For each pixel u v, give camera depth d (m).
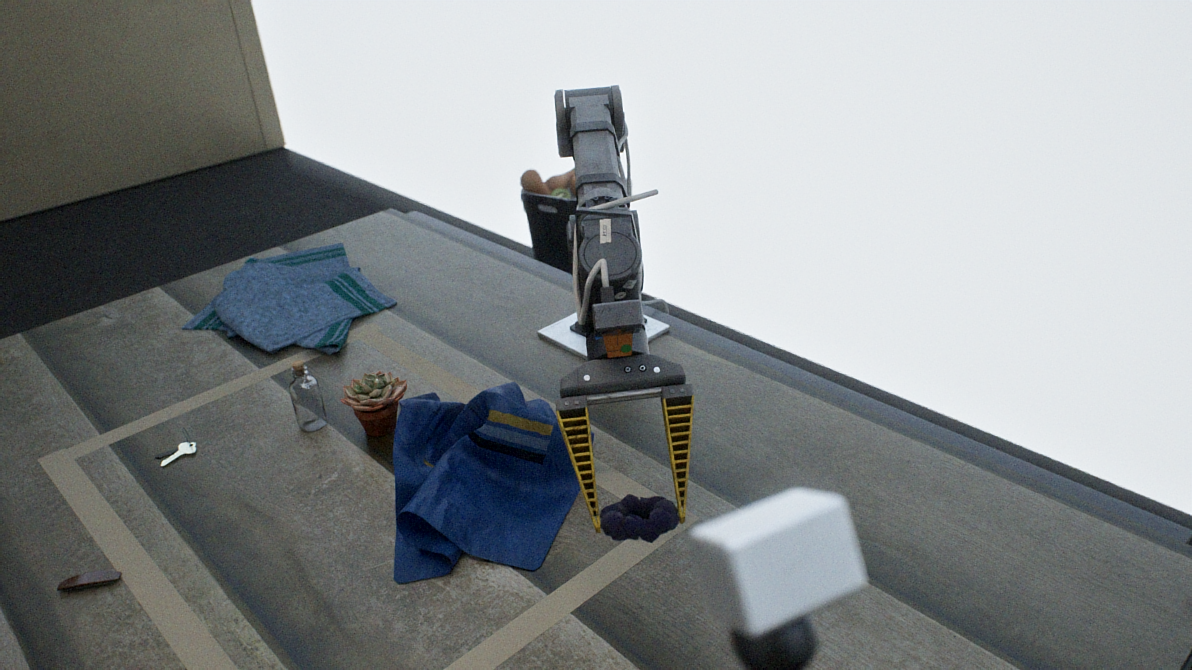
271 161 4.903
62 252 3.898
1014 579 0.913
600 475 1.107
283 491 1.120
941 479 1.059
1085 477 2.158
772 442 1.145
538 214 2.624
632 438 1.172
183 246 3.870
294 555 1.015
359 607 0.938
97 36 4.315
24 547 1.057
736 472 1.096
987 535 0.972
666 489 1.075
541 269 1.667
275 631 0.916
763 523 0.262
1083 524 0.977
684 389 0.824
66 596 0.980
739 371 1.301
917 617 0.878
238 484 1.138
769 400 1.230
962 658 0.832
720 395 1.248
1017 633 0.853
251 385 1.354
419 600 0.941
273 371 1.387
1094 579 0.907
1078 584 0.902
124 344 1.499
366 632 0.907
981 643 0.845
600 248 0.819
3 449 1.243
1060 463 2.210
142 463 1.193
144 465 1.188
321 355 1.423
